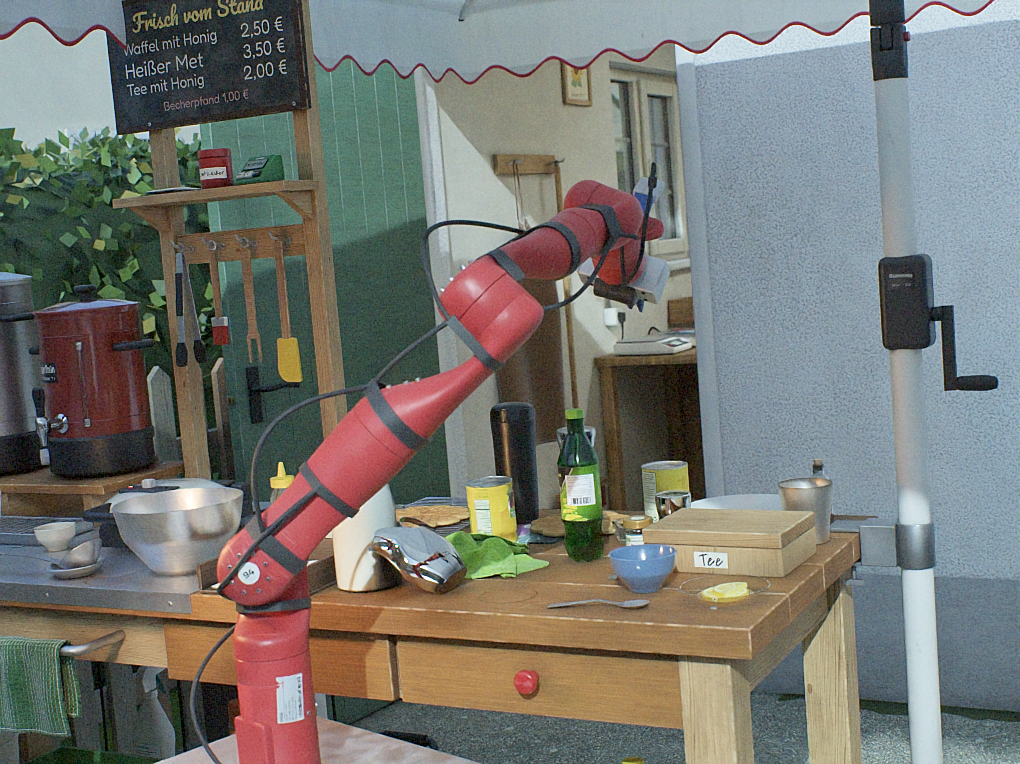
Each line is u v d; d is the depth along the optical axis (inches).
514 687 76.92
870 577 155.73
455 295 64.73
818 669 90.20
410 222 173.25
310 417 158.18
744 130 156.20
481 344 65.12
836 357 154.72
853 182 151.40
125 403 111.64
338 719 161.54
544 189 212.77
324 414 108.23
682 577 79.60
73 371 110.07
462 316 65.02
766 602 73.12
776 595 74.28
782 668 161.87
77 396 110.27
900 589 154.34
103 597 88.46
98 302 111.11
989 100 143.94
